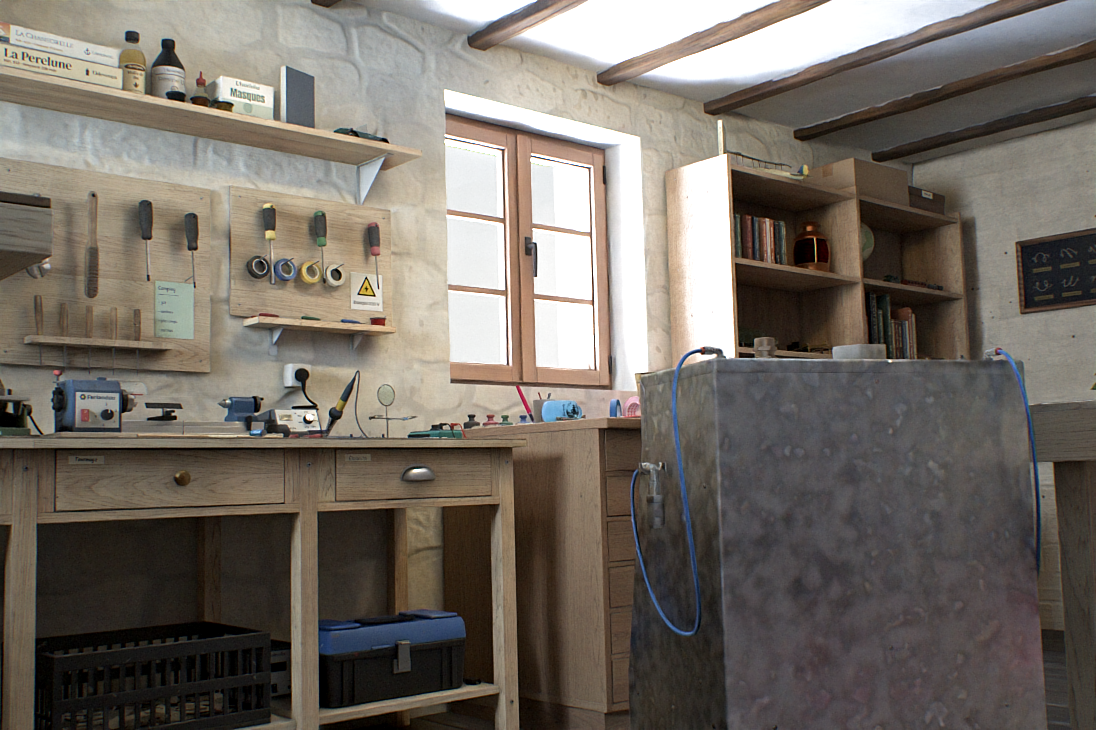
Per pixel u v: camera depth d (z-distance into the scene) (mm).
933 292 4990
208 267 3132
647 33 3845
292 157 3354
